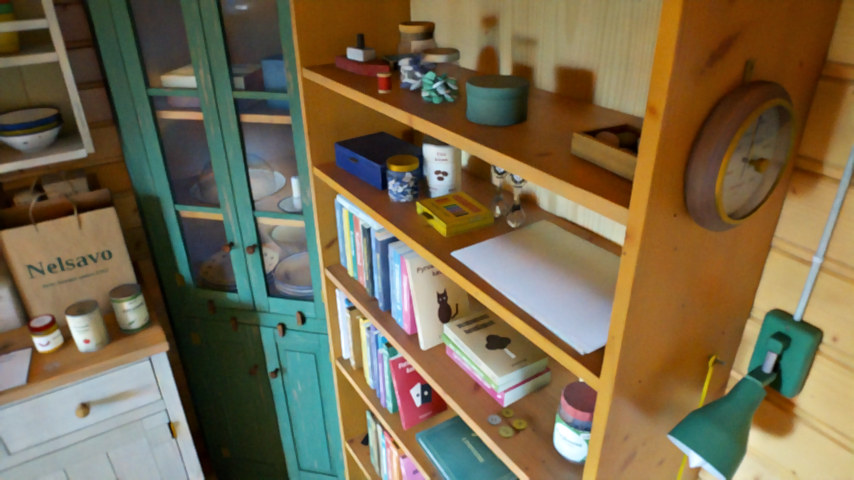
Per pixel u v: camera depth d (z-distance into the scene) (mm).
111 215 1470
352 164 1242
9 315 1485
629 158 621
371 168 1182
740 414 710
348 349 1566
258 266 1590
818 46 605
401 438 1322
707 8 478
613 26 845
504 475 1201
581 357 709
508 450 922
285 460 1970
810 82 626
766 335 750
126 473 1569
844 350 694
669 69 484
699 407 744
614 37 849
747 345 807
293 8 1148
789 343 720
